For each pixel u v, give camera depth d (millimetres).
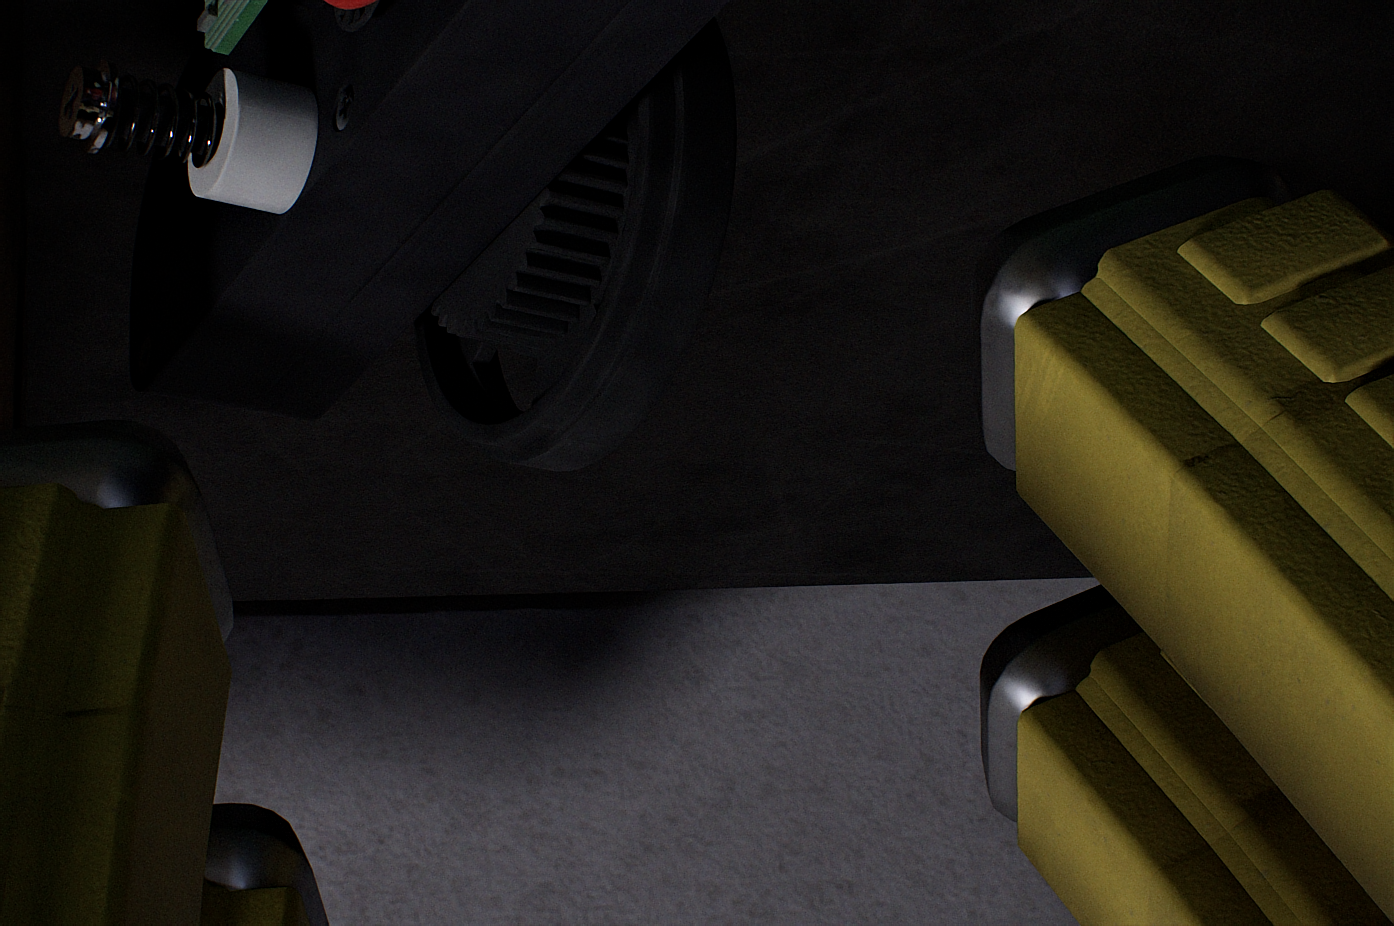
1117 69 303
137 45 280
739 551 427
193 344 267
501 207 248
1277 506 117
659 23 222
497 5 218
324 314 264
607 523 411
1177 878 139
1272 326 126
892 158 318
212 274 262
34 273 323
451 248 254
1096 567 132
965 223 334
